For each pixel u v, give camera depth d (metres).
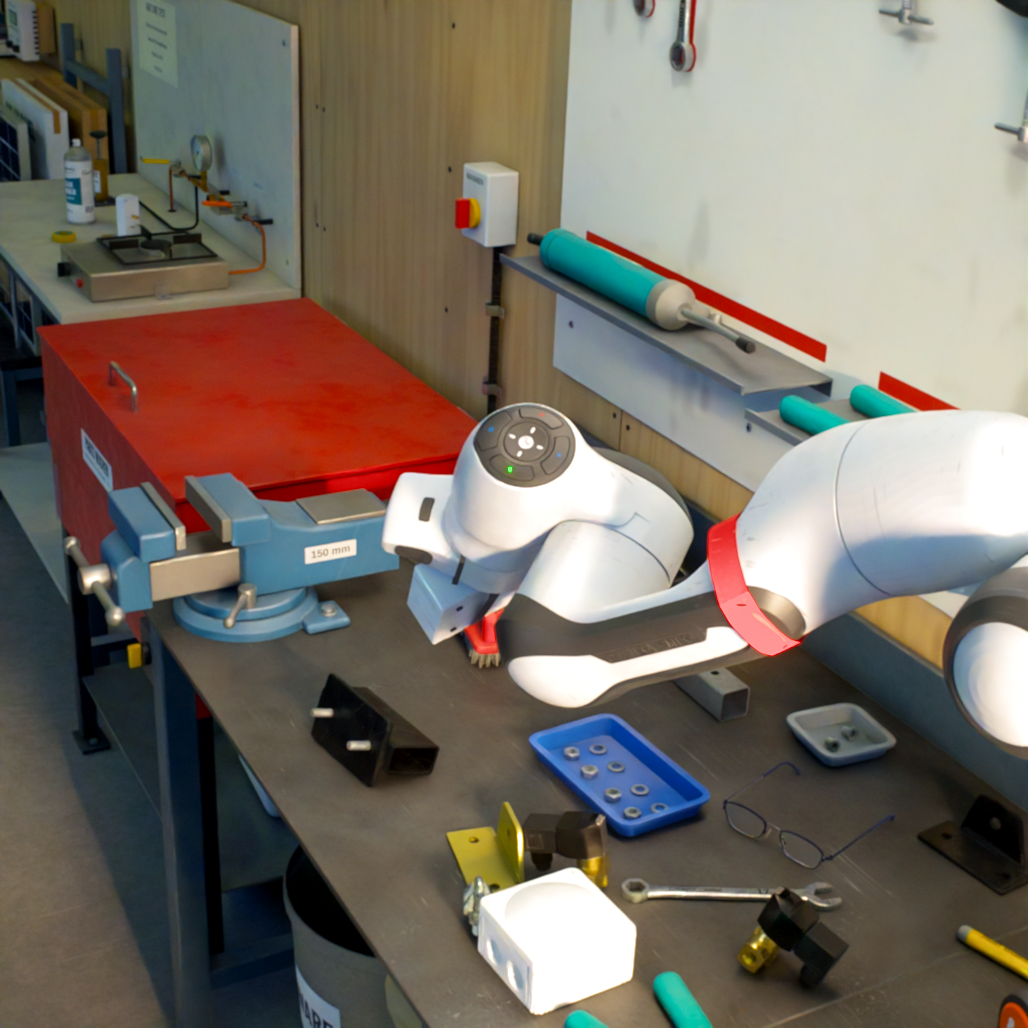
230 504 2.018
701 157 2.069
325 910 2.513
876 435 0.943
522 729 1.877
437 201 2.861
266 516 1.995
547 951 1.432
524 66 2.508
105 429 2.741
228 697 1.911
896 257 1.775
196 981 2.539
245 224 3.723
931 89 1.684
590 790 1.724
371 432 2.679
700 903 1.595
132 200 3.802
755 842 1.693
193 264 3.430
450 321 2.894
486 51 2.609
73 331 3.087
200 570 2.029
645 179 2.192
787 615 0.984
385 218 3.073
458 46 2.693
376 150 3.059
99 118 4.453
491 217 2.580
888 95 1.743
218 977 2.563
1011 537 0.883
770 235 1.969
